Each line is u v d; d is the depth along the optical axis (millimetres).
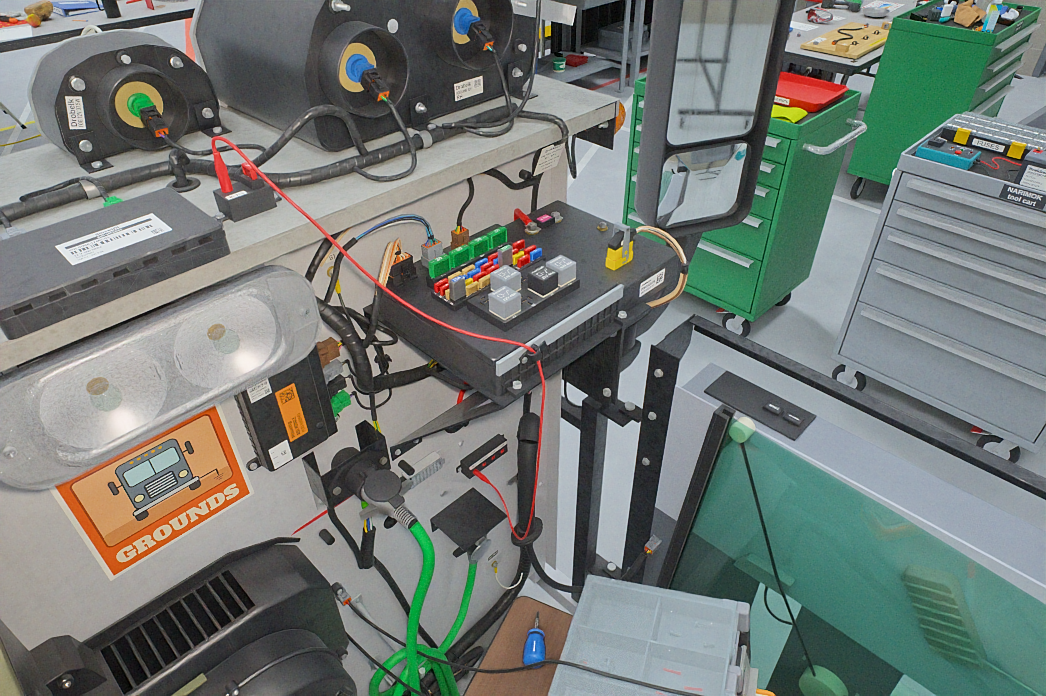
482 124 867
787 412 1135
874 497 1019
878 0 4480
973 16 3205
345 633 1081
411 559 1332
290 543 1068
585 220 1060
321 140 811
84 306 578
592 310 873
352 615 1273
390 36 782
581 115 929
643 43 5642
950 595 969
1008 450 2271
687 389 1202
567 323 844
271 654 913
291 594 948
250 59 830
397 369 1068
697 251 2774
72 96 781
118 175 754
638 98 2646
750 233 2559
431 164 806
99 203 738
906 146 3526
